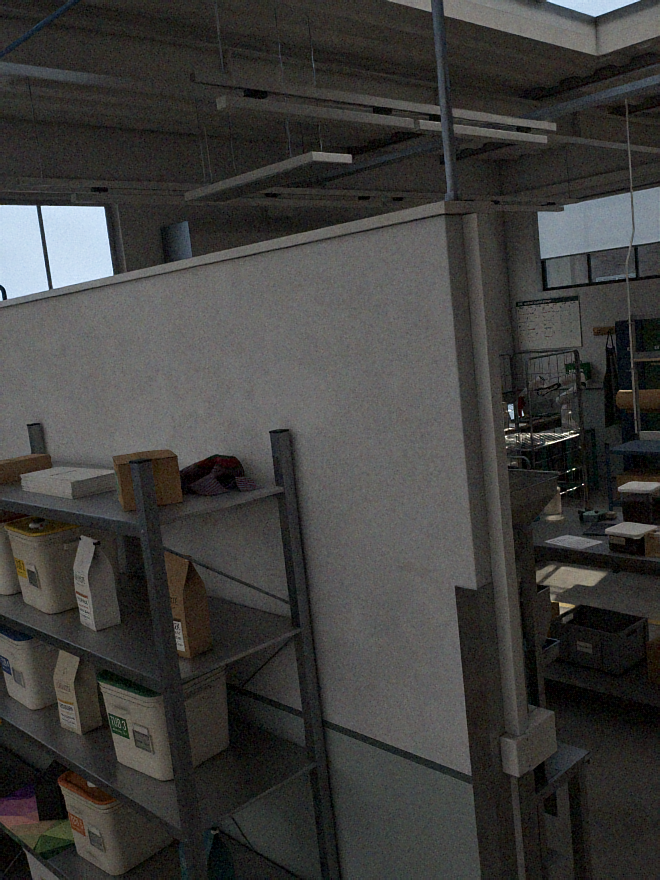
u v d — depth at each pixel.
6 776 3.833
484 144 9.046
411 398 1.906
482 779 1.943
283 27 4.824
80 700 2.617
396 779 2.158
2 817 3.032
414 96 6.023
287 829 2.547
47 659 2.845
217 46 4.772
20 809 3.072
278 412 2.247
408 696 2.076
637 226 9.247
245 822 2.710
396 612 2.056
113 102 6.046
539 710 2.021
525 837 2.014
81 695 2.619
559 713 4.400
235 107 3.322
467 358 1.821
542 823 2.611
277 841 2.597
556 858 2.643
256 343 2.264
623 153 9.142
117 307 2.737
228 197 5.393
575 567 6.740
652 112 8.393
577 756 2.450
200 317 2.424
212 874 2.279
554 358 10.166
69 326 2.988
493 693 1.911
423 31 5.181
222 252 2.283
